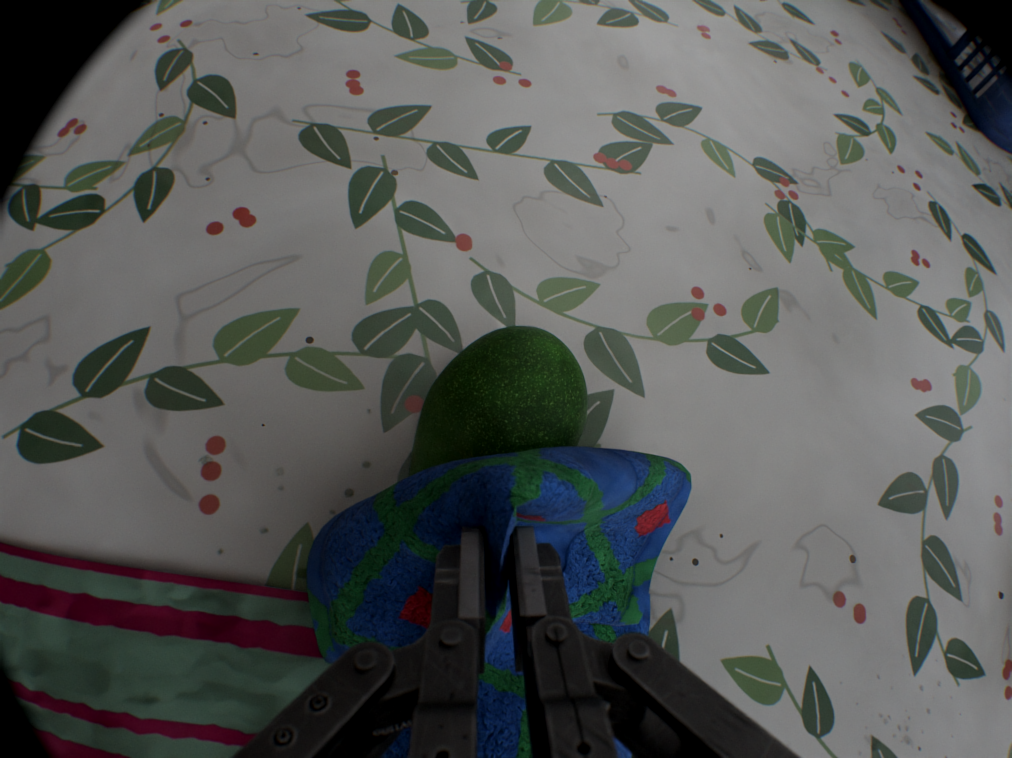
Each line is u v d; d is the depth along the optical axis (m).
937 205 0.410
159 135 0.262
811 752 0.241
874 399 0.319
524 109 0.326
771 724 0.241
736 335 0.308
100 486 0.205
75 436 0.208
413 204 0.284
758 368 0.304
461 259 0.280
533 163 0.313
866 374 0.324
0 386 0.204
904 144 0.428
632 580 0.223
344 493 0.229
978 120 0.485
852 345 0.329
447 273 0.275
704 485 0.272
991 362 0.363
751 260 0.330
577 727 0.093
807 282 0.336
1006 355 0.372
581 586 0.213
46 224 0.231
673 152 0.345
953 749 0.259
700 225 0.329
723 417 0.288
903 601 0.279
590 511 0.188
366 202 0.277
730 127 0.370
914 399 0.329
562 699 0.103
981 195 0.440
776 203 0.354
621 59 0.366
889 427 0.315
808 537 0.277
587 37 0.366
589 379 0.275
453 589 0.135
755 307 0.318
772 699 0.245
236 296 0.245
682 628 0.246
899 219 0.387
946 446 0.324
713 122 0.367
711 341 0.302
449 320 0.267
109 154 0.251
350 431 0.238
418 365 0.256
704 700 0.105
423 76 0.316
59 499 0.199
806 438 0.297
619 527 0.217
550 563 0.146
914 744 0.254
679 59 0.384
